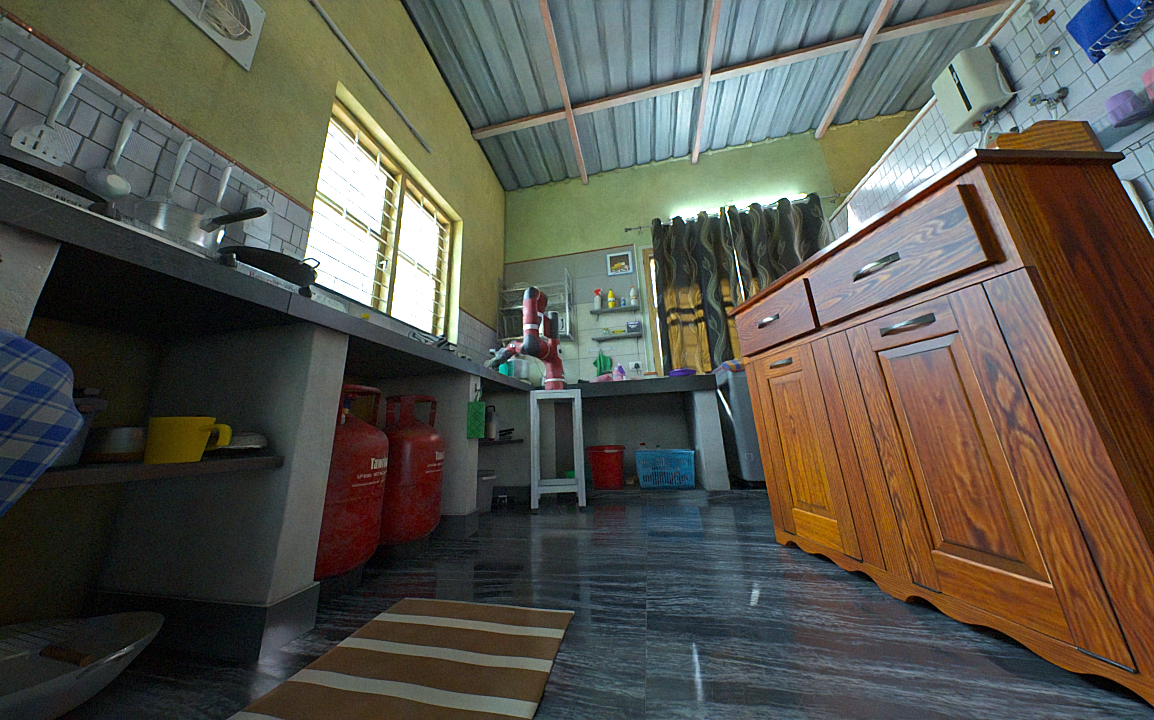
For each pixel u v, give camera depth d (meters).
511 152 3.656
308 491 0.867
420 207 2.628
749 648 0.698
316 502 0.885
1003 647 0.672
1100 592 0.543
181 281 0.649
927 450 0.788
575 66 2.873
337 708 0.578
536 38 2.679
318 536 0.882
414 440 1.389
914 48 2.793
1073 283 0.618
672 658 0.677
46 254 0.512
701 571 1.083
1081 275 0.624
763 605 0.863
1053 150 0.684
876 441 0.907
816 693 0.575
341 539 1.000
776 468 1.304
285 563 0.797
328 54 1.775
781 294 1.226
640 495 2.297
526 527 1.675
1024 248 0.633
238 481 0.860
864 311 0.934
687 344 3.102
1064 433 0.578
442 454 1.502
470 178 3.280
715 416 2.342
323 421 0.926
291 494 0.825
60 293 0.719
